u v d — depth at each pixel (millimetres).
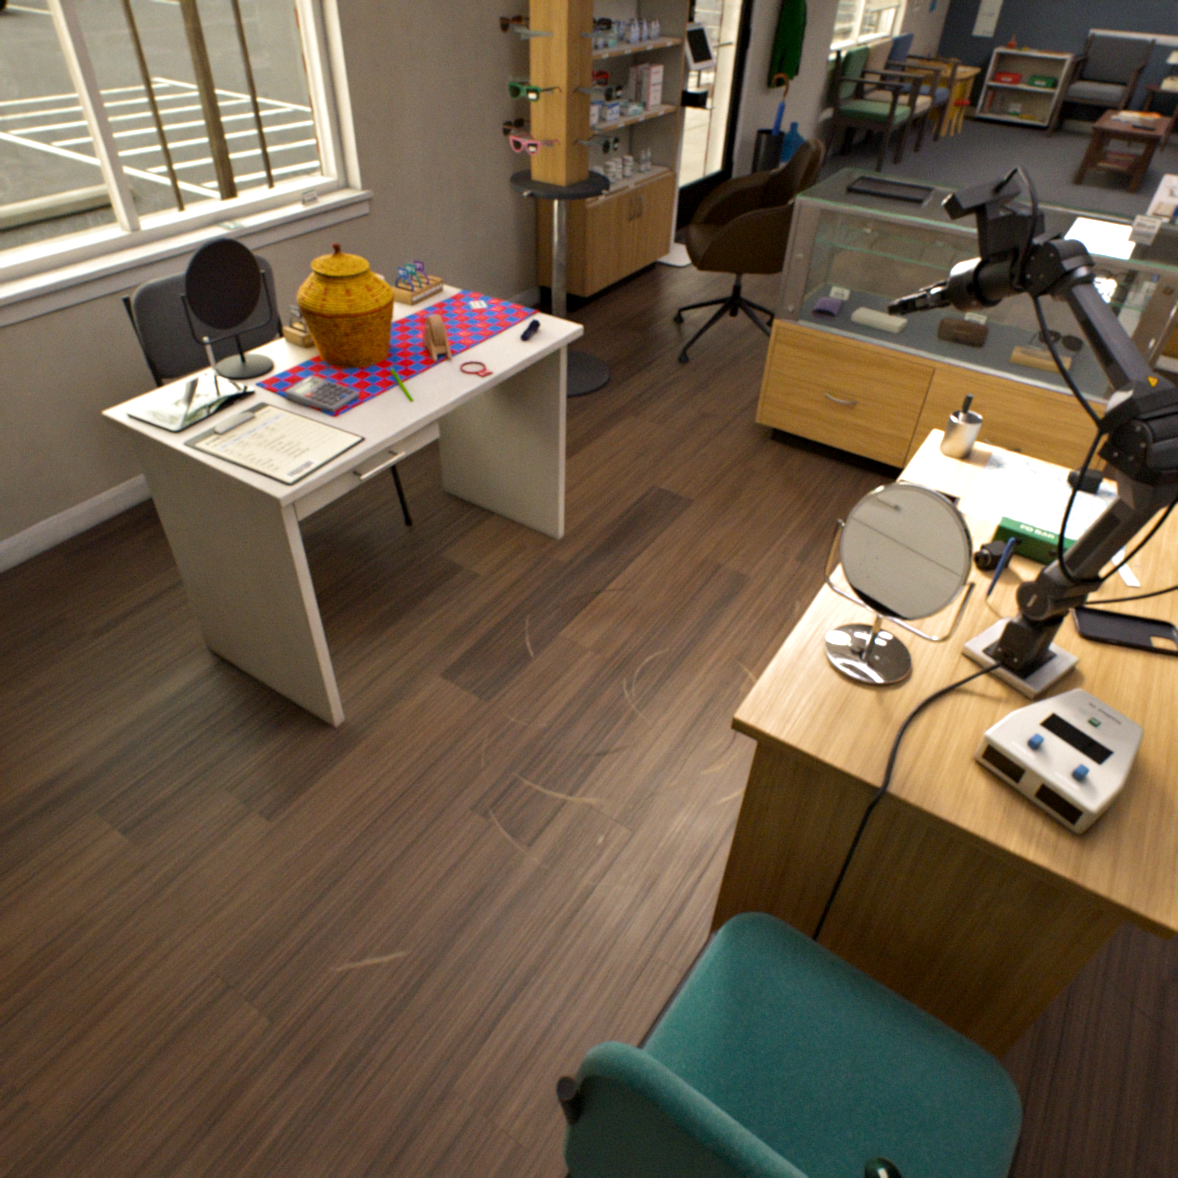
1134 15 7895
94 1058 1532
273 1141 1440
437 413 1955
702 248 3726
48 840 1876
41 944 1693
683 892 1828
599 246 4200
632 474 3157
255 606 2032
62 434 2602
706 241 3806
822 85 6633
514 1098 1504
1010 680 1301
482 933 1741
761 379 3830
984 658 1327
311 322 2010
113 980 1642
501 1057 1556
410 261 3576
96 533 2763
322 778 2031
